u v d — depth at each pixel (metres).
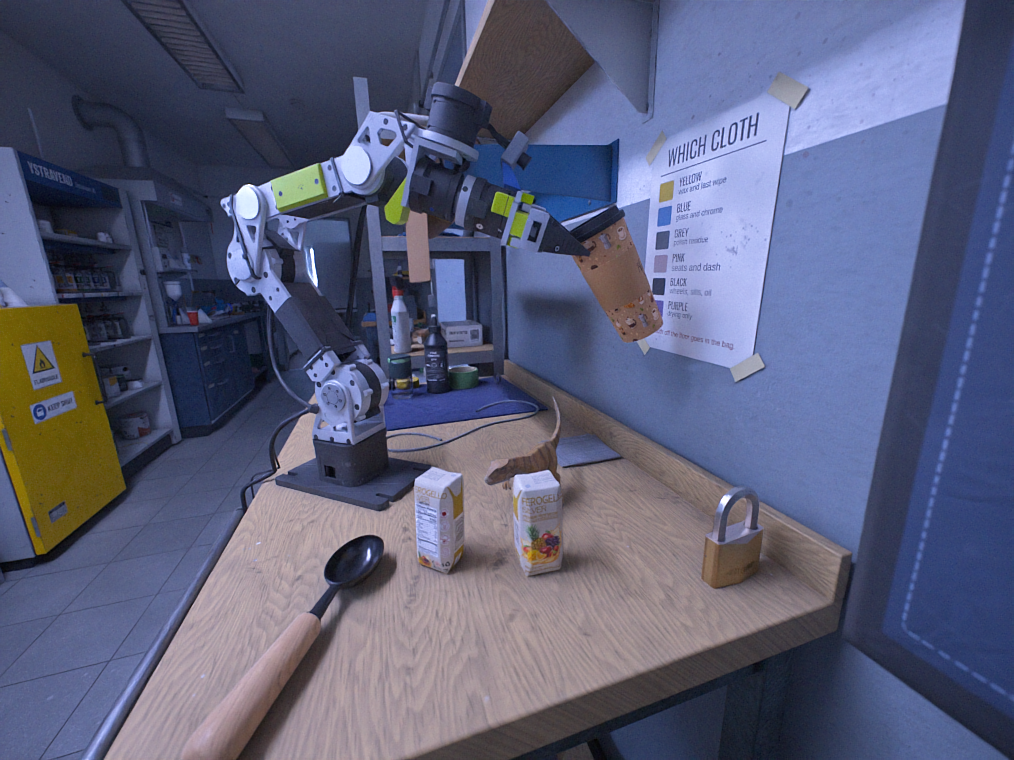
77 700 1.174
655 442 0.619
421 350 1.347
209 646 0.339
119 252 2.719
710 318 0.513
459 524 0.419
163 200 2.906
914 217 0.314
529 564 0.404
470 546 0.461
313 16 2.288
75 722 1.114
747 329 0.463
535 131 0.982
